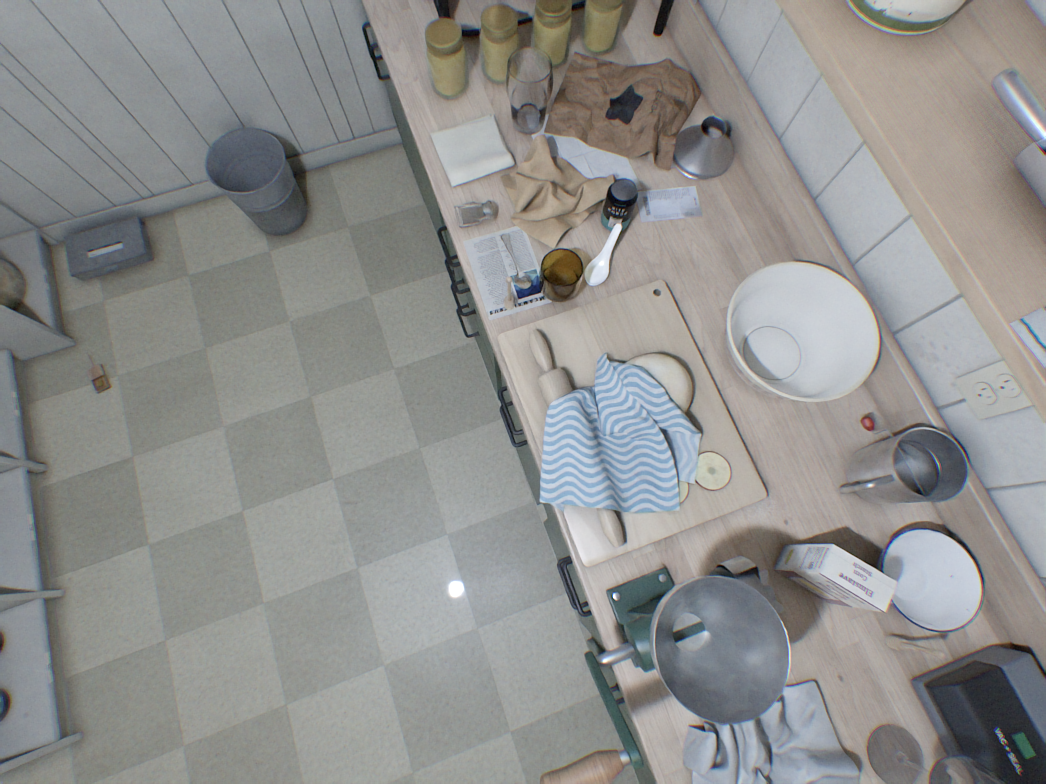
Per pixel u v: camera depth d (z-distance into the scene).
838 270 0.994
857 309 0.951
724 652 0.684
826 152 0.961
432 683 1.713
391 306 2.056
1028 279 0.528
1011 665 0.830
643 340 1.028
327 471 1.887
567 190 1.131
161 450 1.901
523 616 1.768
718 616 0.695
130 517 1.840
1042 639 0.853
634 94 1.167
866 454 0.936
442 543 1.826
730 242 1.108
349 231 2.139
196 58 1.671
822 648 0.906
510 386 1.022
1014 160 0.548
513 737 1.676
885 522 0.962
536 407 0.991
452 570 1.804
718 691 0.644
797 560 0.874
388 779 1.643
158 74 1.676
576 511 0.942
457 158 1.145
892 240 0.892
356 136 2.148
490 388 1.973
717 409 0.993
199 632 1.747
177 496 1.860
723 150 1.121
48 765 1.647
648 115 1.136
